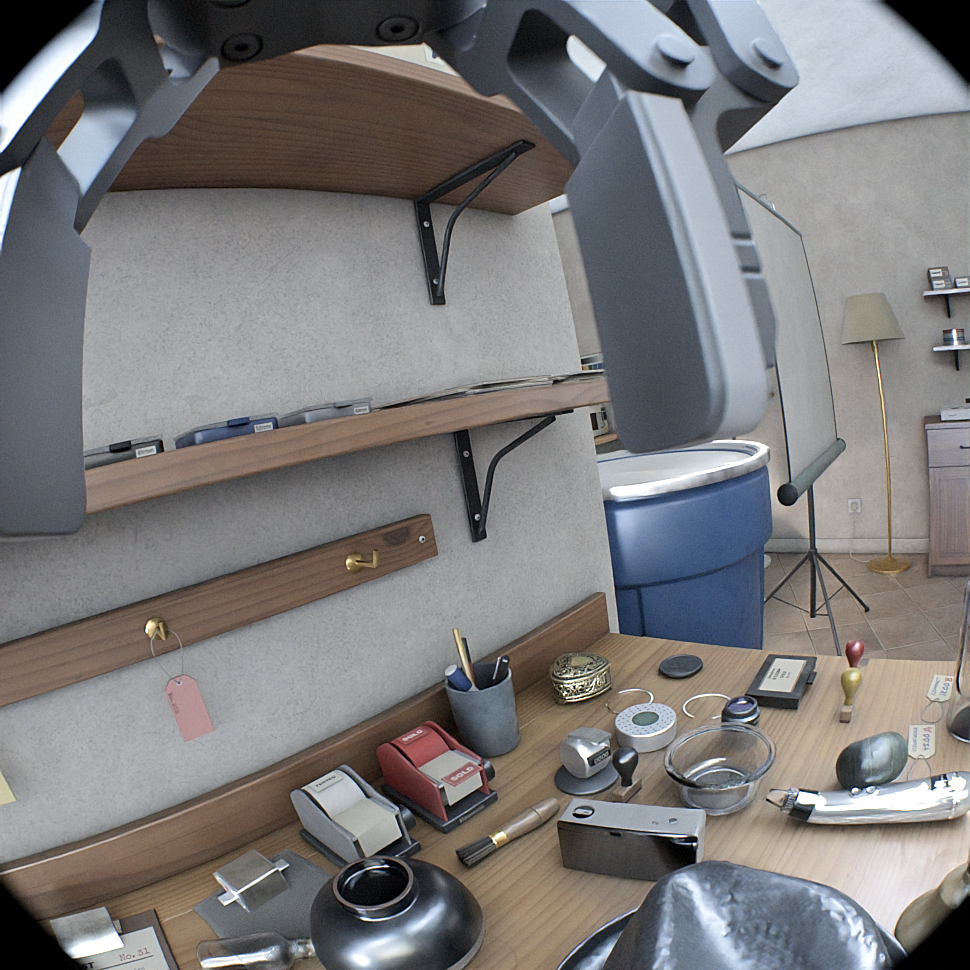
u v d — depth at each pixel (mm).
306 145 444
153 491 269
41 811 322
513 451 773
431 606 668
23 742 326
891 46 1319
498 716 587
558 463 839
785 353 1705
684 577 971
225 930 324
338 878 306
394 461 638
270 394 532
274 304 533
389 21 58
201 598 457
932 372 2380
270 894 372
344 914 282
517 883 386
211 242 478
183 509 467
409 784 504
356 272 602
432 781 470
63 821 336
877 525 2815
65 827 336
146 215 425
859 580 2546
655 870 352
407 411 393
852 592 2145
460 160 557
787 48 1574
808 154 2530
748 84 54
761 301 53
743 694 608
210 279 481
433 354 680
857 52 1460
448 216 699
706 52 55
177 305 458
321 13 55
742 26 52
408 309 654
